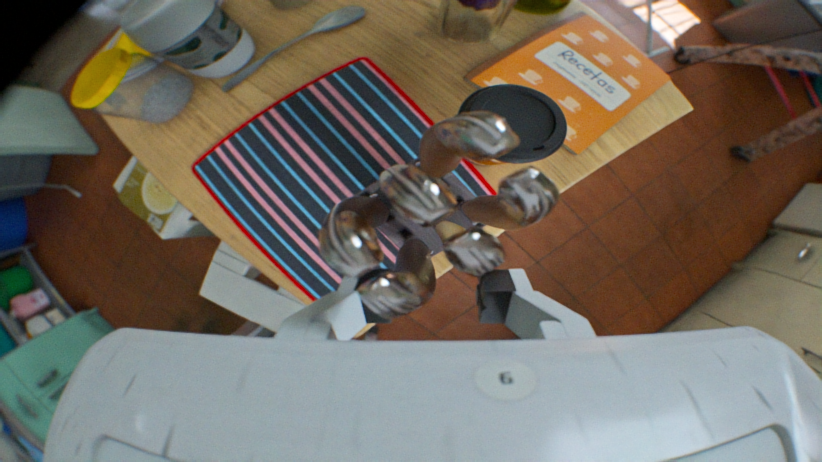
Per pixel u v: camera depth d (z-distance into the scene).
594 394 0.055
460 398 0.053
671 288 1.328
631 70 0.277
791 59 0.430
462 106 0.196
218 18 0.106
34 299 0.552
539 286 1.208
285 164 0.277
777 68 0.883
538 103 0.198
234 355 0.054
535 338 0.086
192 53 0.129
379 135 0.284
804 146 1.132
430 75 0.263
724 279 1.355
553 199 0.066
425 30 0.233
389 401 0.051
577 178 0.340
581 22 0.238
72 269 0.753
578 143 0.313
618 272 1.243
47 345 0.484
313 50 0.222
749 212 1.242
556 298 1.242
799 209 1.140
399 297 0.067
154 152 0.227
